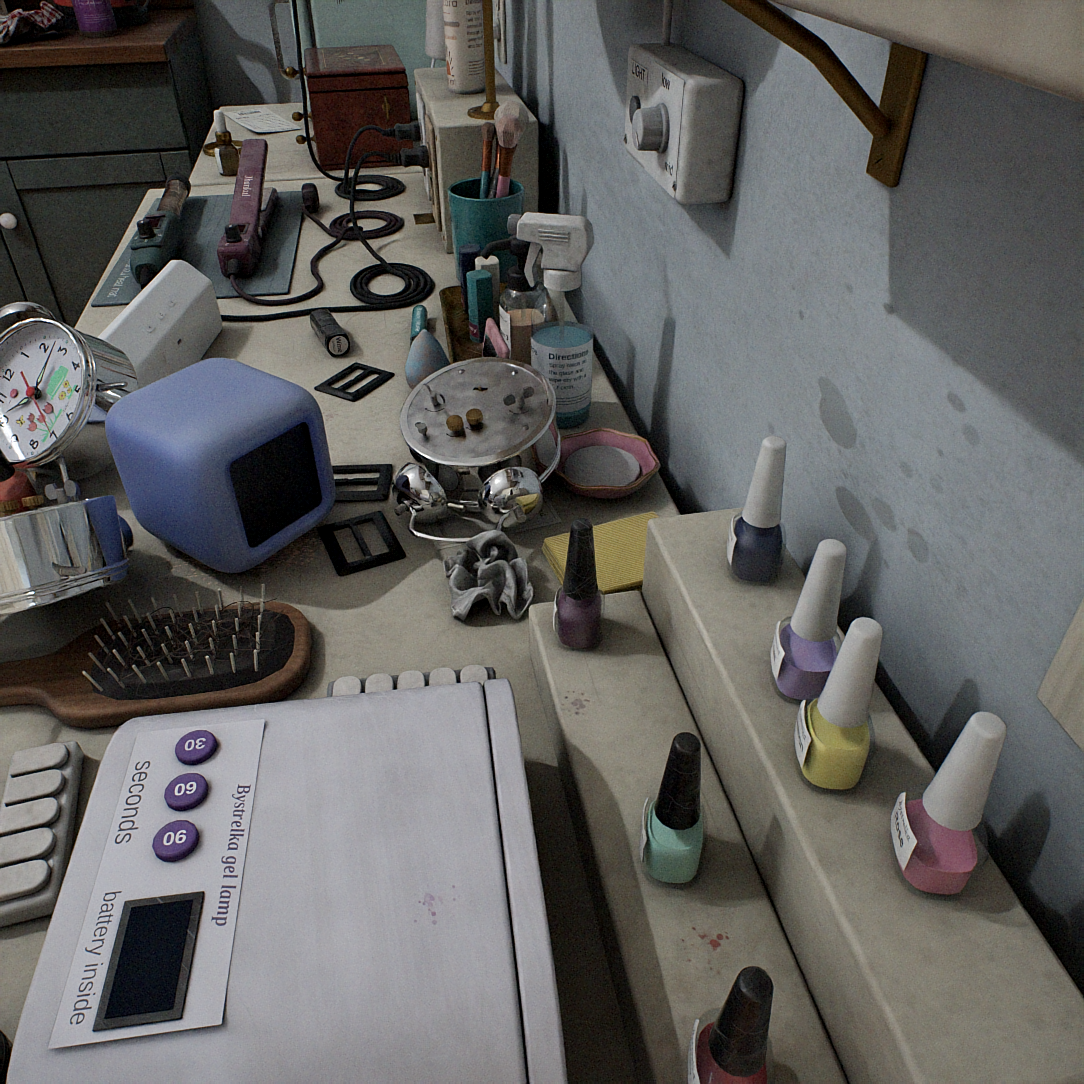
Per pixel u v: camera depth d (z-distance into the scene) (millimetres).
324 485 587
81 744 465
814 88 421
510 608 534
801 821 323
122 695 473
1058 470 294
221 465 509
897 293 374
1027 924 291
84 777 449
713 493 628
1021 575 319
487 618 540
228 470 516
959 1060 259
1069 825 310
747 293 528
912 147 352
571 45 877
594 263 892
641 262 732
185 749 346
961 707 365
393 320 886
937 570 370
